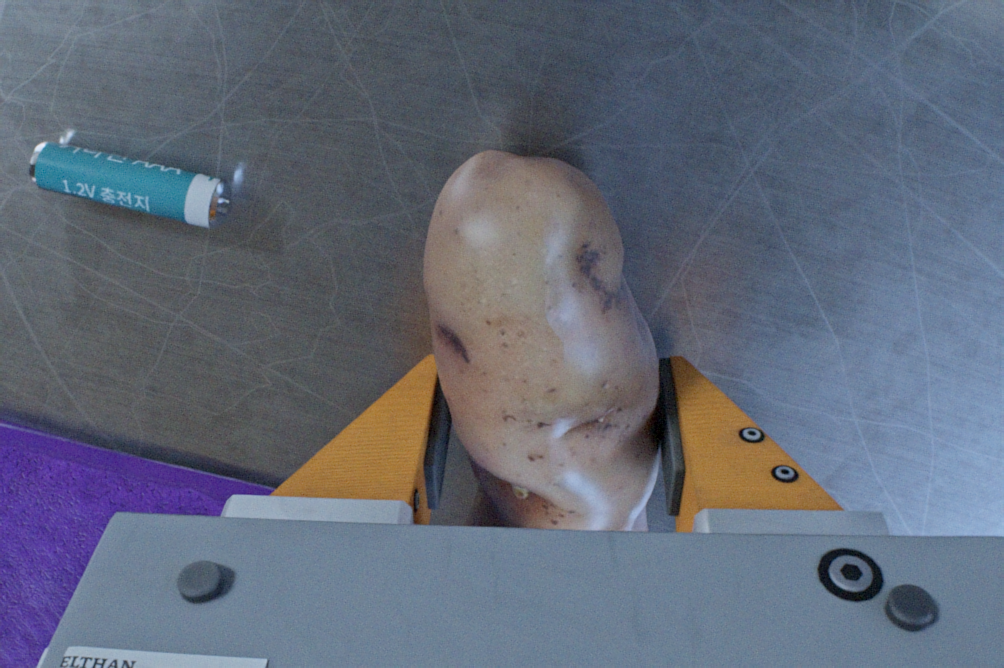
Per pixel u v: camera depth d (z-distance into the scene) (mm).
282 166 177
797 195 153
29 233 200
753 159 152
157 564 116
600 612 100
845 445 173
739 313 167
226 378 205
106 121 182
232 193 183
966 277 149
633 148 158
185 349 205
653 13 145
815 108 144
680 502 149
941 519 174
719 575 100
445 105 163
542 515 161
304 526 118
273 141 175
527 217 134
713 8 141
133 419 218
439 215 143
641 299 171
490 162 142
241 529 119
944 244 148
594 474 151
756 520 122
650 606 99
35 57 179
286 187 179
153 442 220
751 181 154
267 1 162
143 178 176
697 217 160
